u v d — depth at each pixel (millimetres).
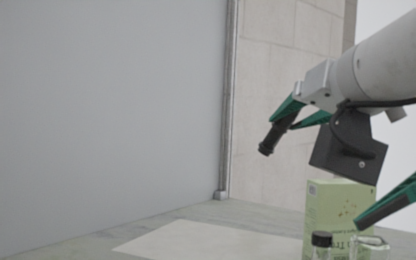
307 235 964
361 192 954
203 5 1401
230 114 1513
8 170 930
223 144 1531
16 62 925
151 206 1285
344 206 945
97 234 1112
